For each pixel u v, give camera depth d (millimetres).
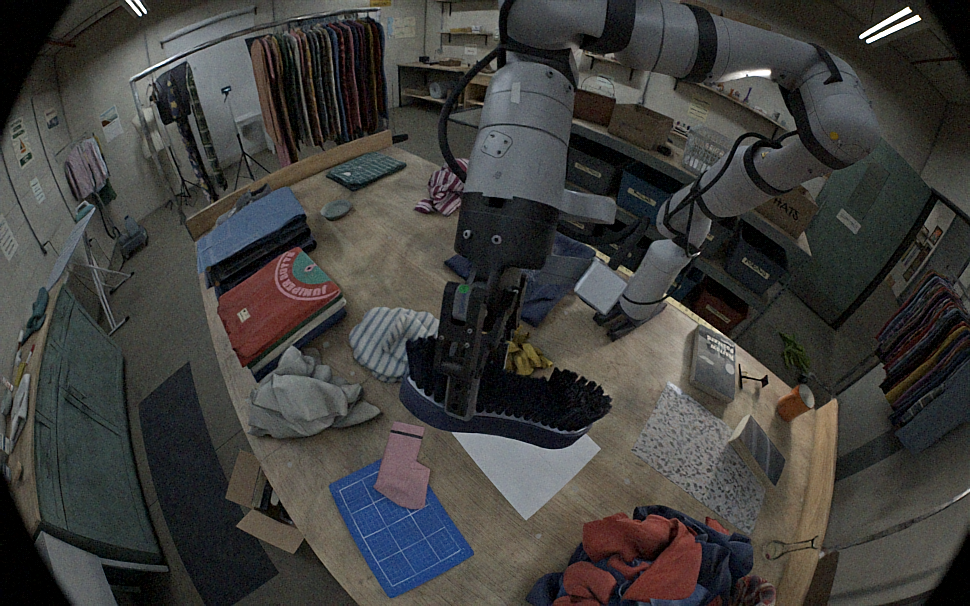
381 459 498
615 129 1617
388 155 1350
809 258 1084
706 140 1250
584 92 1688
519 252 195
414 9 3757
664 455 542
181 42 1470
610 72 2979
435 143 3679
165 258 1909
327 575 832
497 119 182
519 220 190
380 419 552
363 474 473
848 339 2081
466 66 4045
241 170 3128
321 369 531
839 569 505
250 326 534
